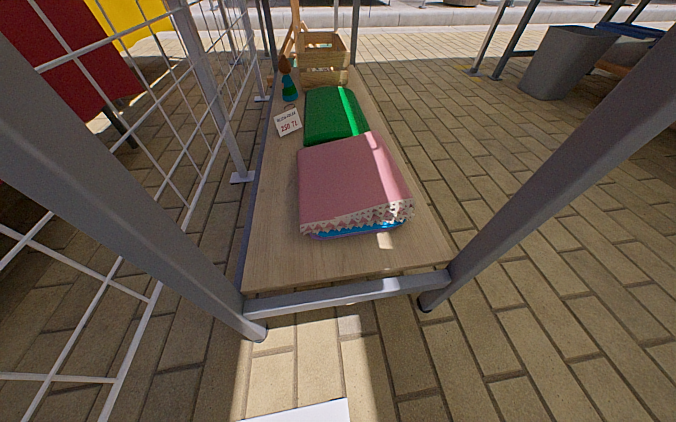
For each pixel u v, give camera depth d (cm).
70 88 52.5
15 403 34.9
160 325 42.6
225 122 55.4
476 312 44.7
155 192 66.5
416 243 35.4
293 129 56.4
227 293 25.5
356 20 84.4
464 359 39.4
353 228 34.0
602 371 38.6
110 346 40.2
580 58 97.6
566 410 35.1
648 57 12.6
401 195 34.3
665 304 46.2
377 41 192.7
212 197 65.4
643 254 54.1
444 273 33.6
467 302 46.0
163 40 187.8
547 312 44.9
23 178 9.4
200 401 35.3
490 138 89.0
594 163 15.4
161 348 40.3
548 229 58.8
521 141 87.7
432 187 69.2
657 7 274.9
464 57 163.6
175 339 41.0
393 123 96.1
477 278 49.5
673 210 63.8
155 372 38.1
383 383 37.1
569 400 35.9
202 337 41.3
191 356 39.3
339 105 62.9
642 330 42.9
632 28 102.7
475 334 42.1
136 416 34.2
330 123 55.7
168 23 131.7
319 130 54.1
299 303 30.5
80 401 35.2
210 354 39.5
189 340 41.0
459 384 37.1
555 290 48.1
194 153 79.9
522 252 54.1
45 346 40.0
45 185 9.8
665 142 88.2
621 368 38.8
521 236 22.8
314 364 38.7
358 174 38.4
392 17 229.9
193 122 94.8
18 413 34.1
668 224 60.4
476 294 47.1
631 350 40.6
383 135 57.1
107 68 63.4
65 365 38.2
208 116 98.5
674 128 68.8
